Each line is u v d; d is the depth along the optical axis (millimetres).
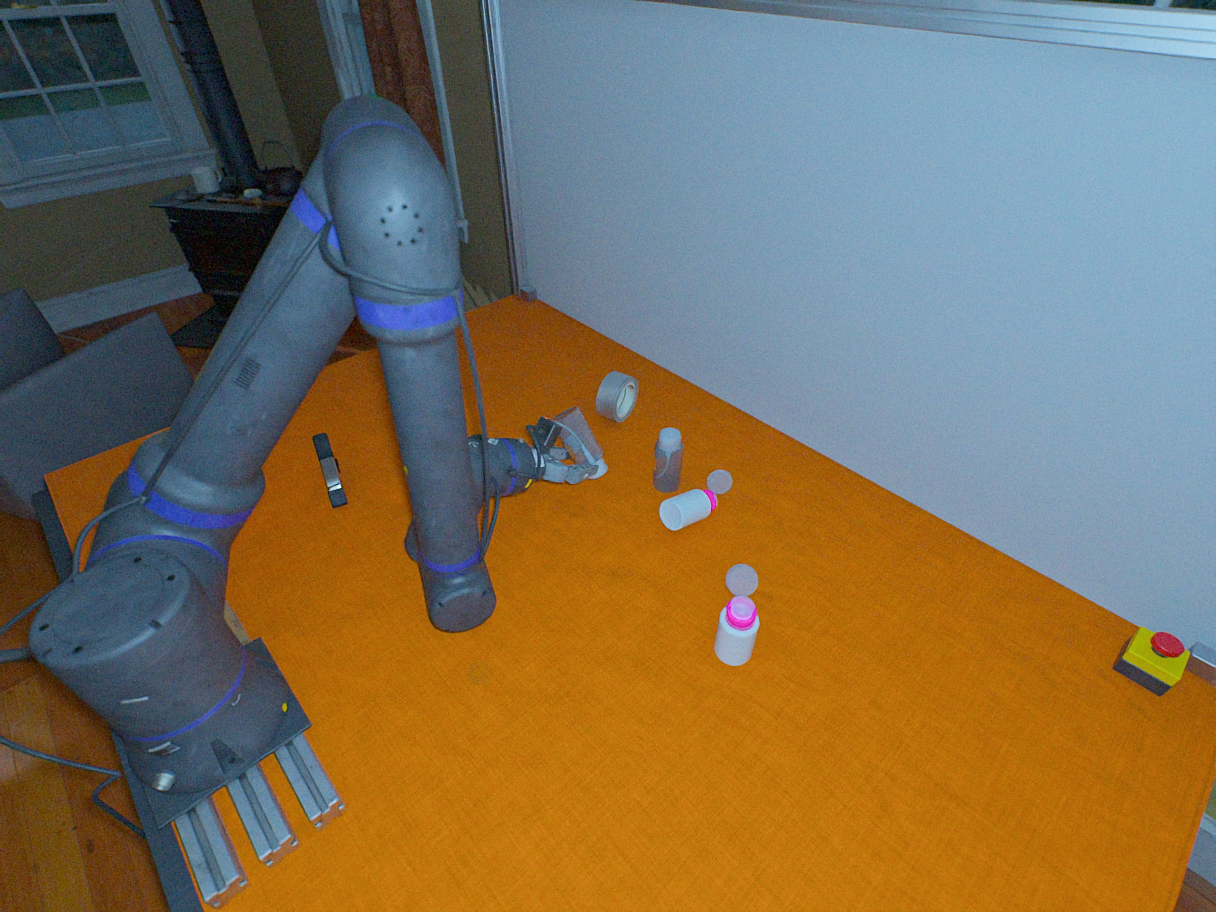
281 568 1159
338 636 1049
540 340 1789
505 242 2639
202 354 3391
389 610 1089
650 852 807
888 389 1213
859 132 1036
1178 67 737
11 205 3190
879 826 831
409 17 2268
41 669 1967
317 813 805
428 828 828
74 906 1495
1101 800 857
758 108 1147
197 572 791
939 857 804
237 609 1090
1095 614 1086
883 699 967
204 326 3600
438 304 635
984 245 975
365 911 759
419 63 2356
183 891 776
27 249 3325
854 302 1182
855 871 792
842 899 769
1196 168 765
